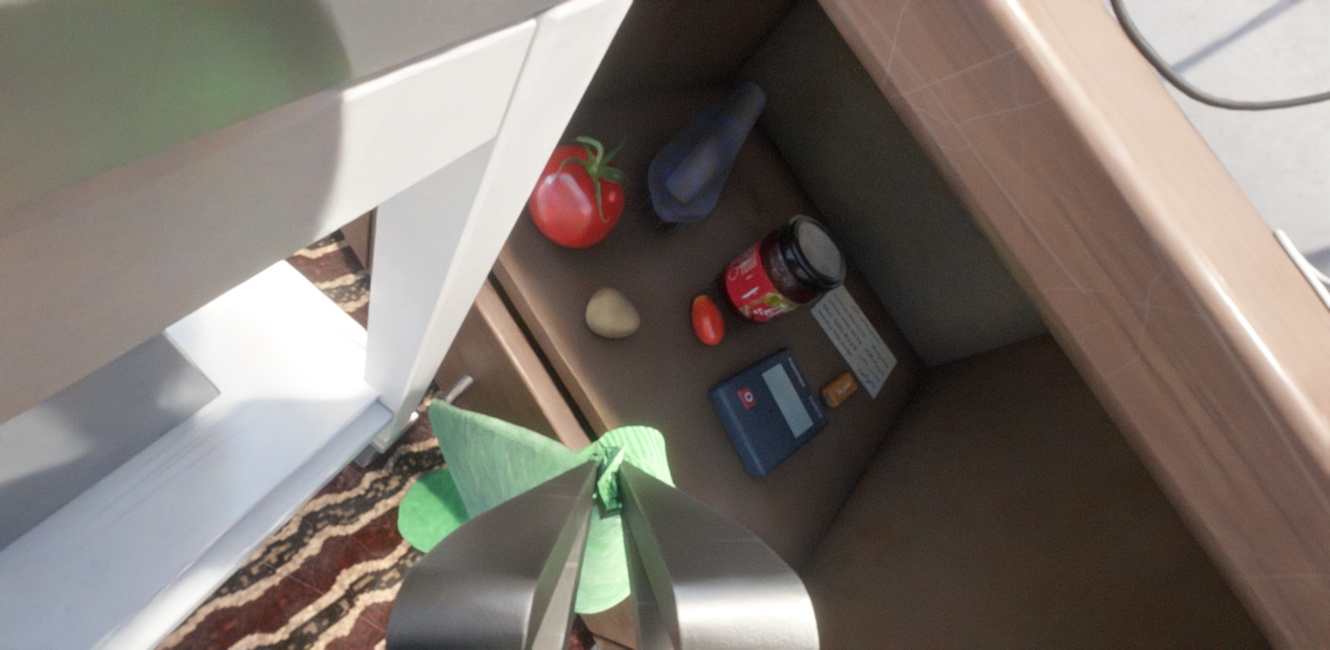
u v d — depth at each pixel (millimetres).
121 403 179
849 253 519
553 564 77
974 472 309
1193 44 325
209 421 237
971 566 243
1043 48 81
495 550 74
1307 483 80
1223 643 157
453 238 122
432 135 69
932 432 384
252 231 53
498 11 56
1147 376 88
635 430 152
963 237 437
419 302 161
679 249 382
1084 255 87
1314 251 325
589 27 81
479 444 248
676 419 317
